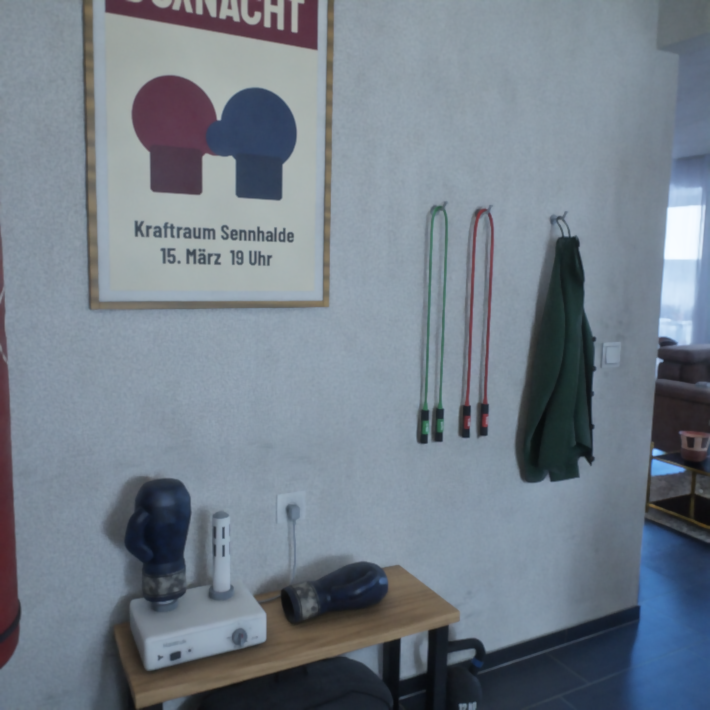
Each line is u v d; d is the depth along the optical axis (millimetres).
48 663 1575
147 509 1470
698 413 4273
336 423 1857
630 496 2468
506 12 1954
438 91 1880
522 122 2030
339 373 1843
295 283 1734
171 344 1621
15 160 1419
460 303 2003
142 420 1610
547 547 2299
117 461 1594
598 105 2164
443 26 1862
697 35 2118
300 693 1661
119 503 1608
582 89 2124
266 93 1638
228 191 1624
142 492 1486
